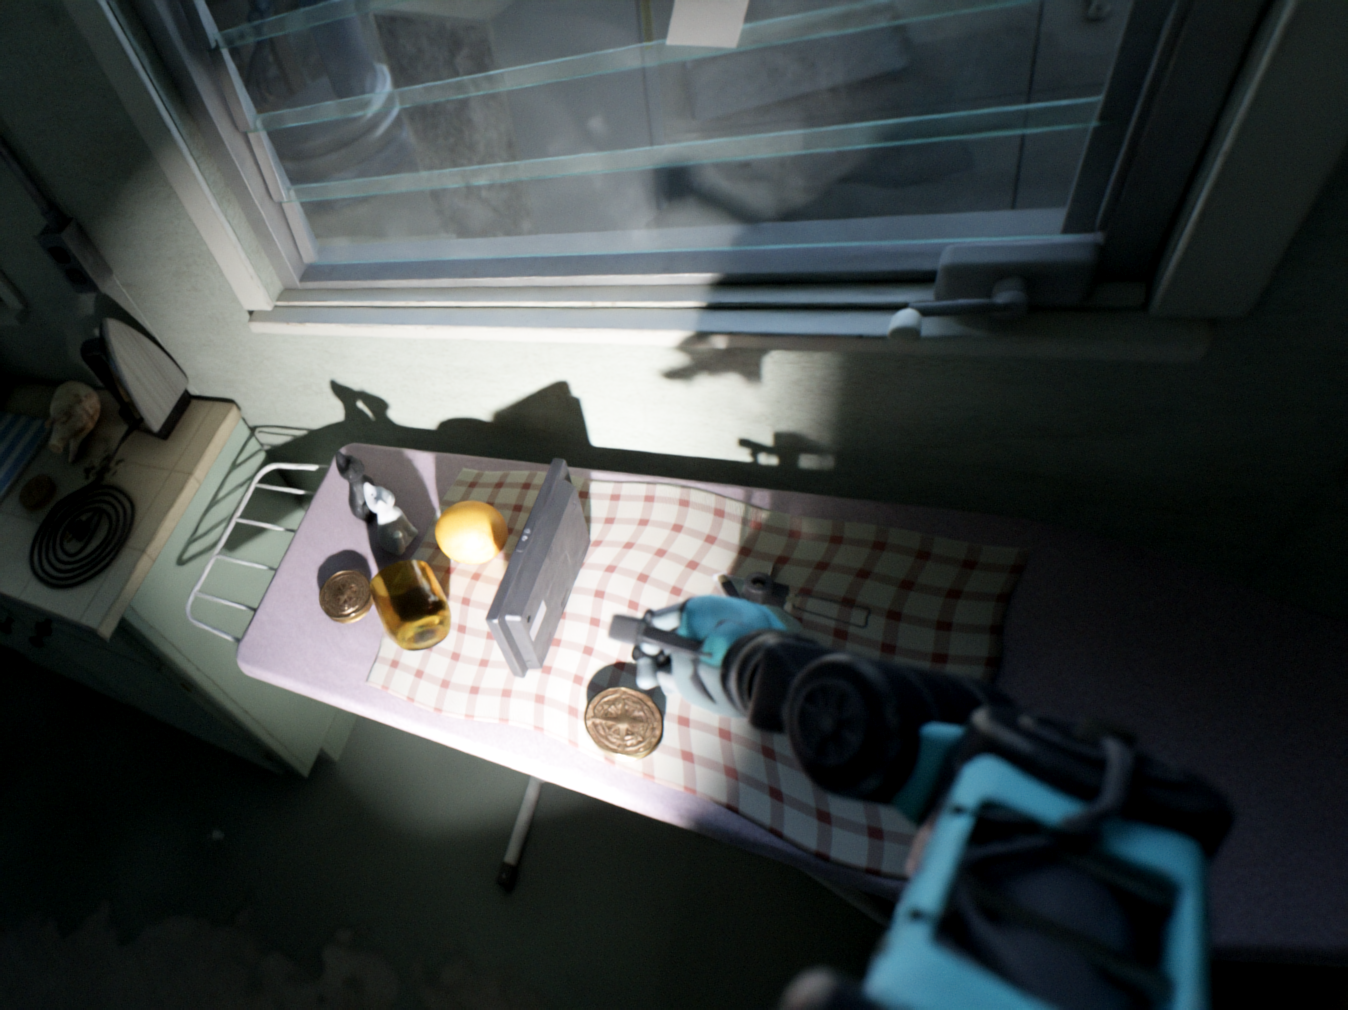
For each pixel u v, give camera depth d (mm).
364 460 1157
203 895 1799
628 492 939
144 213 1072
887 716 374
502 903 1525
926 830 353
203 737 1859
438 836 1647
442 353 1017
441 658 923
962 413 738
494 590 943
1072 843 281
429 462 1101
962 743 342
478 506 937
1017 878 276
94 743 2188
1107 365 642
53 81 948
